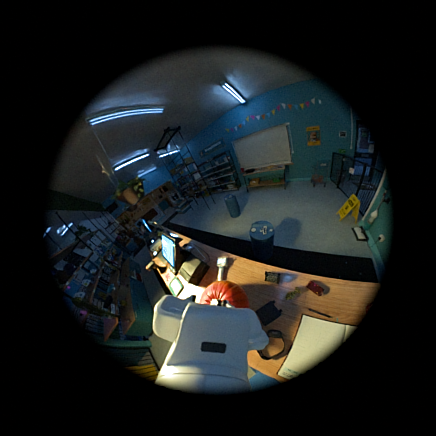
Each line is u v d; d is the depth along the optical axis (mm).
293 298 304
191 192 3849
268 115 1736
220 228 2494
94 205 2036
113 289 863
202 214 3661
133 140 1426
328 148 1364
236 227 2263
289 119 1519
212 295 336
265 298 373
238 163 3593
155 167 4759
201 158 4296
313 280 310
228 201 2252
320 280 286
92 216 1927
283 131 1911
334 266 681
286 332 198
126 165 2251
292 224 1586
